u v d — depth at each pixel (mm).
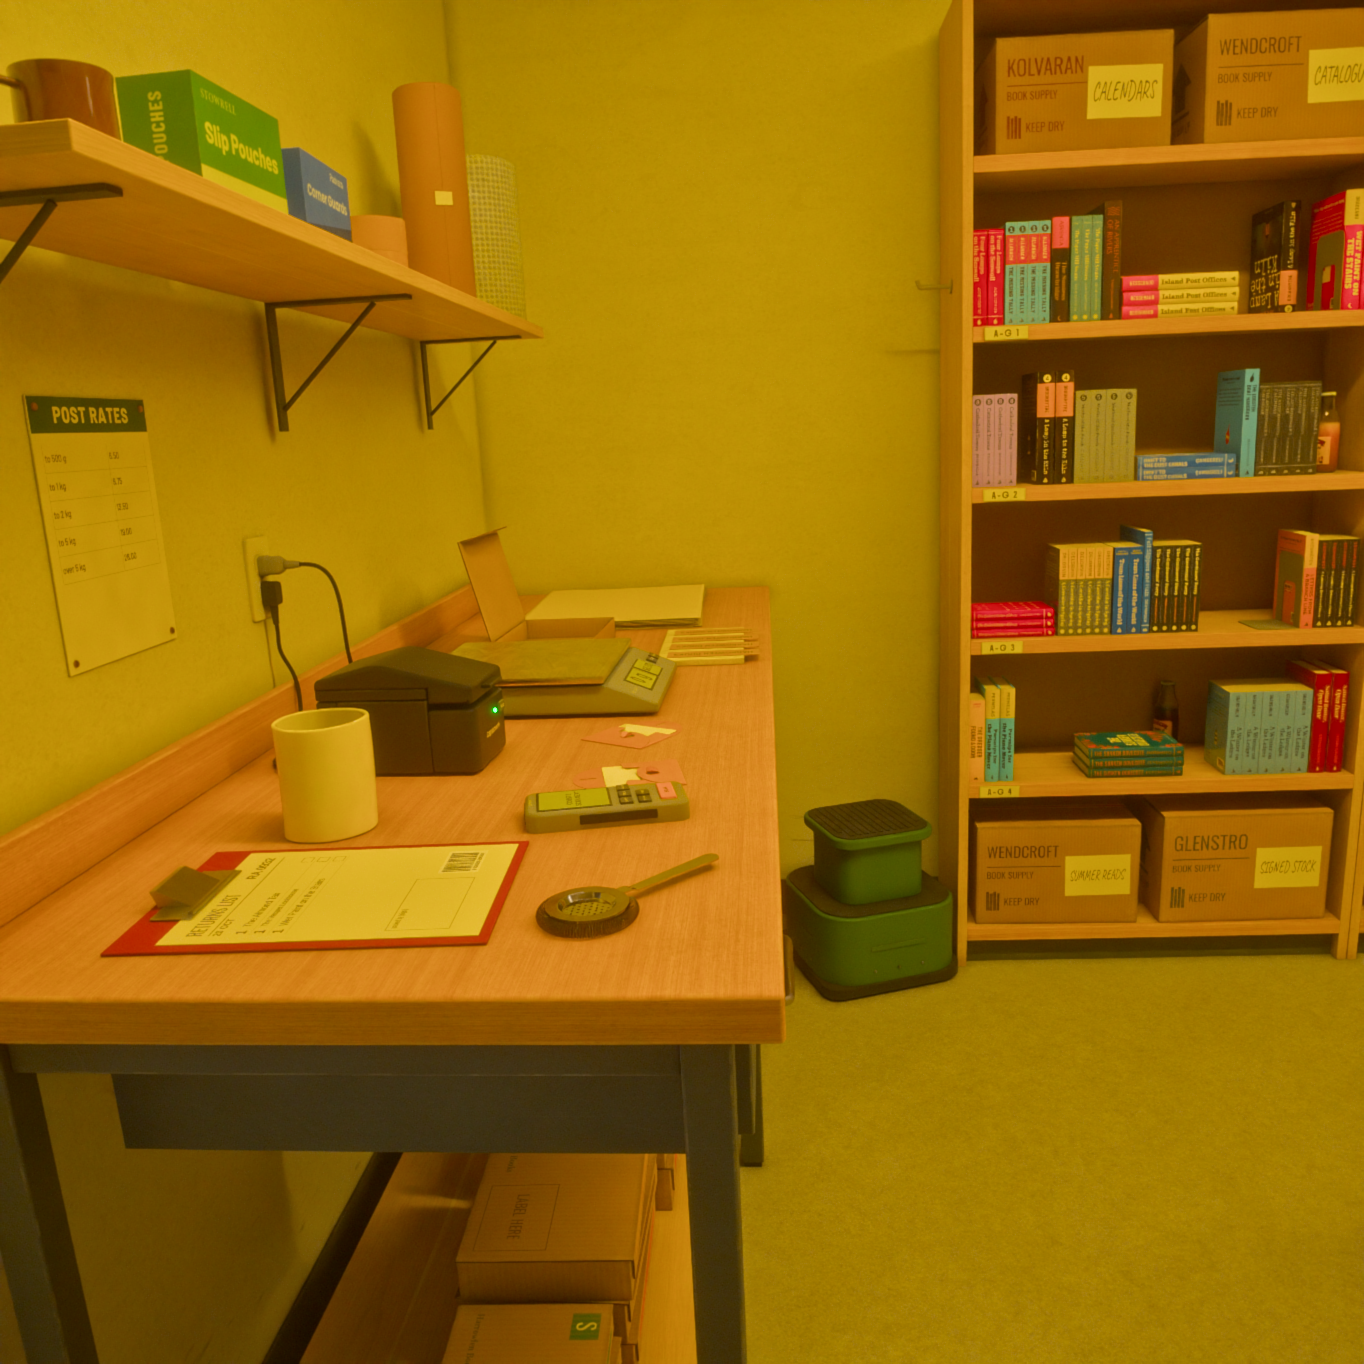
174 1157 1298
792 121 2601
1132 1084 2193
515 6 2584
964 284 2353
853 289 2677
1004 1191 1908
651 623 2289
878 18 2538
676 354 2739
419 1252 1603
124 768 1227
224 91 1132
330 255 1211
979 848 2657
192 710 1377
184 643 1363
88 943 930
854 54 2559
